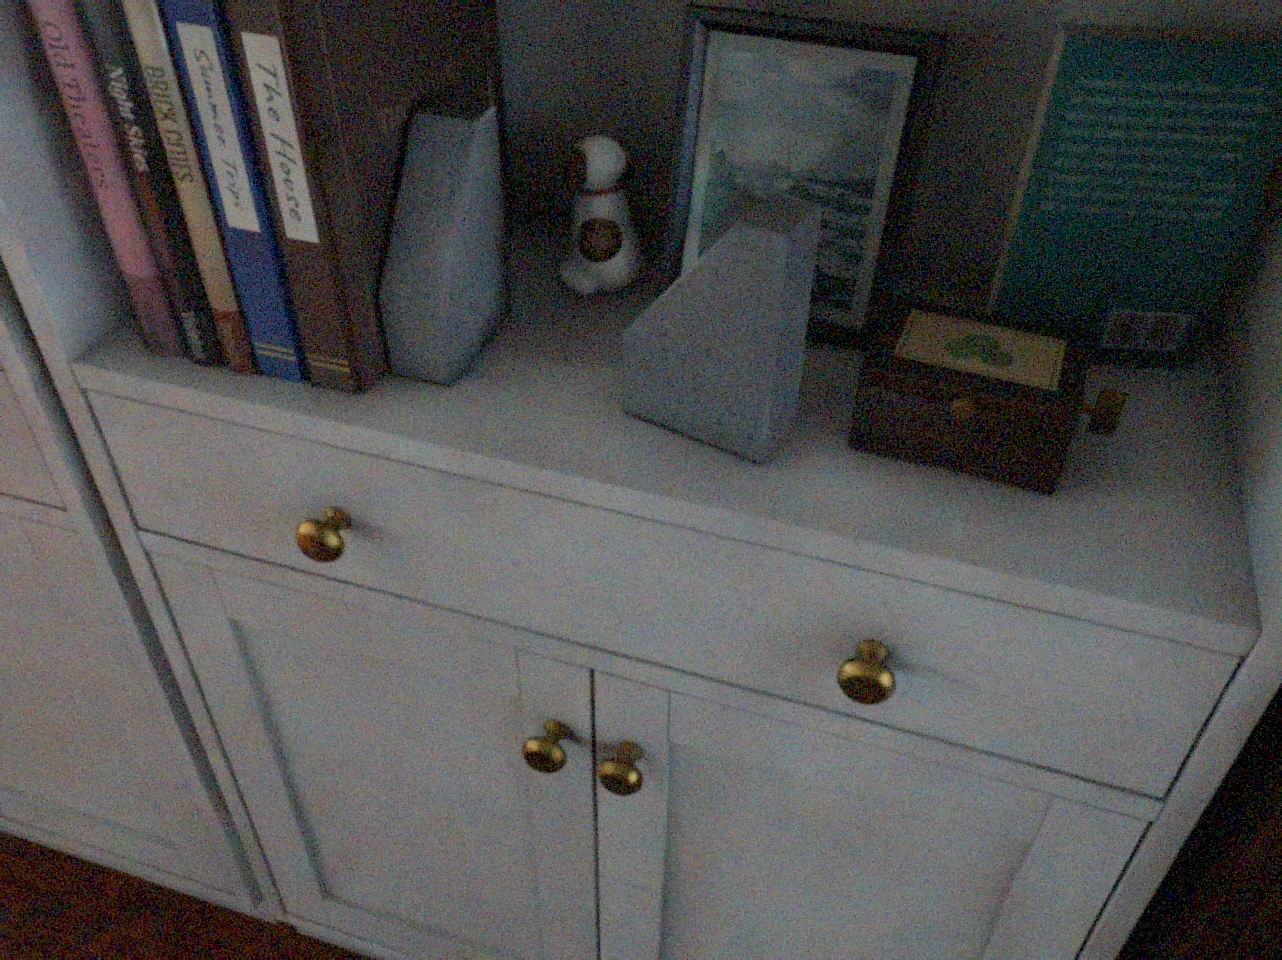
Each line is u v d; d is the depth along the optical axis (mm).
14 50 624
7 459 803
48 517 833
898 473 634
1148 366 724
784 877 832
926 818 733
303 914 1153
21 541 869
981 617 596
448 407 678
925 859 761
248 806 1036
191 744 1002
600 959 1016
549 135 834
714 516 612
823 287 726
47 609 940
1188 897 691
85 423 743
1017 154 732
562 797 849
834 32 652
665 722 747
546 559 682
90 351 720
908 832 748
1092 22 671
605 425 666
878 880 795
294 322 669
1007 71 703
